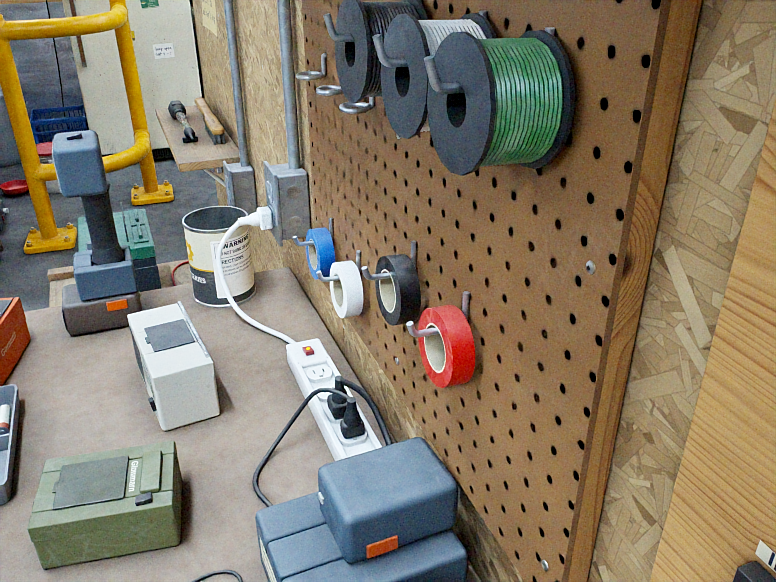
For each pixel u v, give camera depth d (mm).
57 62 4769
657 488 414
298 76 775
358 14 503
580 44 376
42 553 690
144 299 1186
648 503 425
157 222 3771
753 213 291
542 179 424
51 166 3367
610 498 461
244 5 1258
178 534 723
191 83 4480
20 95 3189
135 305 1092
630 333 402
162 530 711
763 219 287
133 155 3557
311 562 623
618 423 438
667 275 374
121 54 3682
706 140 333
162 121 1790
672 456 397
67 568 704
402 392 743
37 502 701
